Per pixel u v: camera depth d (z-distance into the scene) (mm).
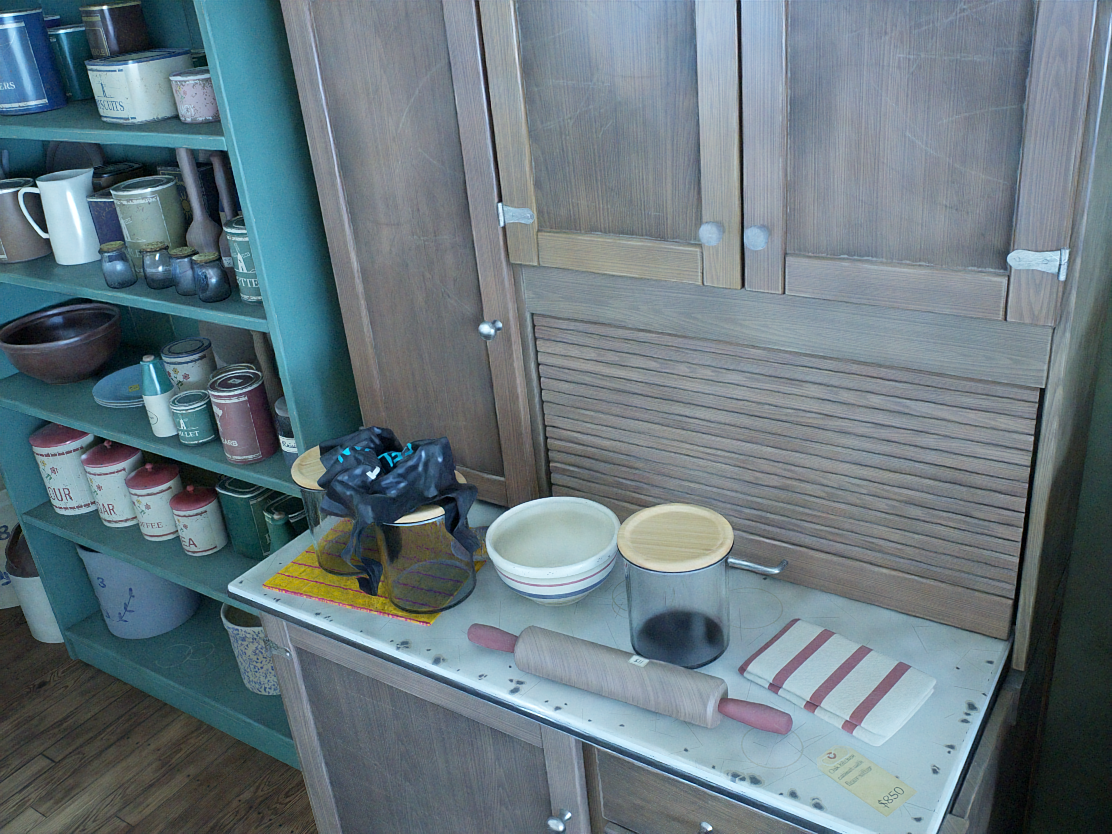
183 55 1776
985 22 978
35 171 2459
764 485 1370
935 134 1045
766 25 1086
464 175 1404
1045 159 992
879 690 1175
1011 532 1201
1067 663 1588
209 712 2471
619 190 1278
